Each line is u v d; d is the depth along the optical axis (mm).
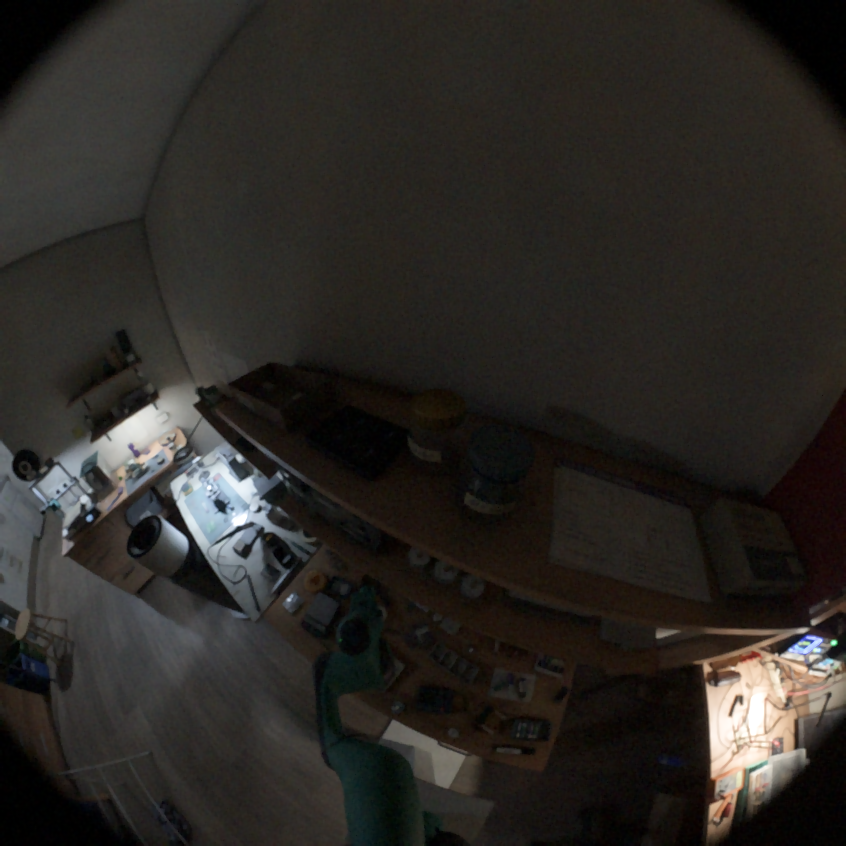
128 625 605
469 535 199
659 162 86
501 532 199
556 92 89
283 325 489
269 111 189
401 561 483
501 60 81
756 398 122
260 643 897
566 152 129
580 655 272
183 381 1456
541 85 89
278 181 279
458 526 207
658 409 214
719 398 158
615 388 236
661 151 77
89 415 766
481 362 314
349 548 504
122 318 868
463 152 172
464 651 543
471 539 195
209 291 611
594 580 148
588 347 232
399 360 382
